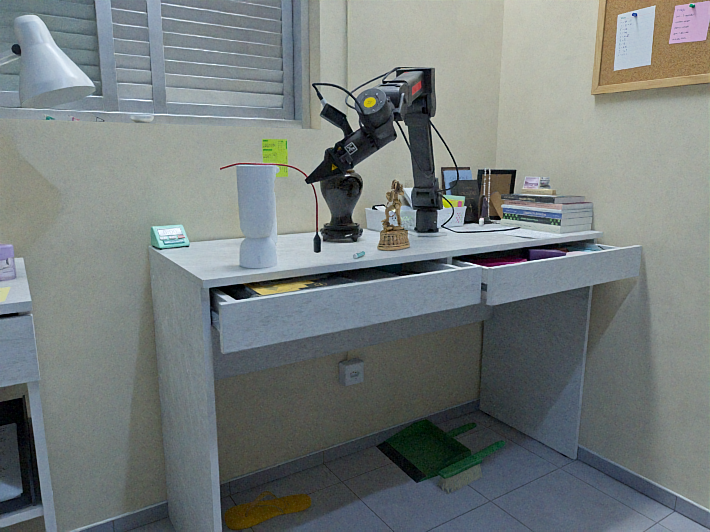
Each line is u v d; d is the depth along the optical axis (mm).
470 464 1643
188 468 1217
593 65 1589
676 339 1471
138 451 1414
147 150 1299
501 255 1578
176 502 1371
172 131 1323
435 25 1697
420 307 1136
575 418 1742
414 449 1826
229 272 1029
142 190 1308
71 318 1271
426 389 1952
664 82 1409
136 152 1286
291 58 1574
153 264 1299
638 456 1601
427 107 1313
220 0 1440
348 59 1544
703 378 1423
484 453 1686
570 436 1765
